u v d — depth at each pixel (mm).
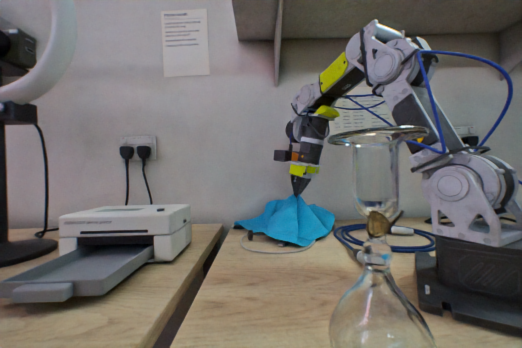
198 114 715
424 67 327
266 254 423
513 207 274
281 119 715
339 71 434
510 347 189
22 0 715
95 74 715
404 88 328
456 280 262
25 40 453
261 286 304
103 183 717
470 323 219
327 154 716
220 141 716
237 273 345
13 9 715
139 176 716
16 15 715
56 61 433
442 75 714
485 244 245
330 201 716
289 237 463
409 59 321
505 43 695
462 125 715
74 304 272
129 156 687
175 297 296
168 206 470
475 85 714
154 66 715
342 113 714
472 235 254
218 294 286
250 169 716
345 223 647
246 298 275
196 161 716
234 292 290
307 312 244
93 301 277
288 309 251
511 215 685
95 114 716
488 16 633
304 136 547
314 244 472
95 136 716
